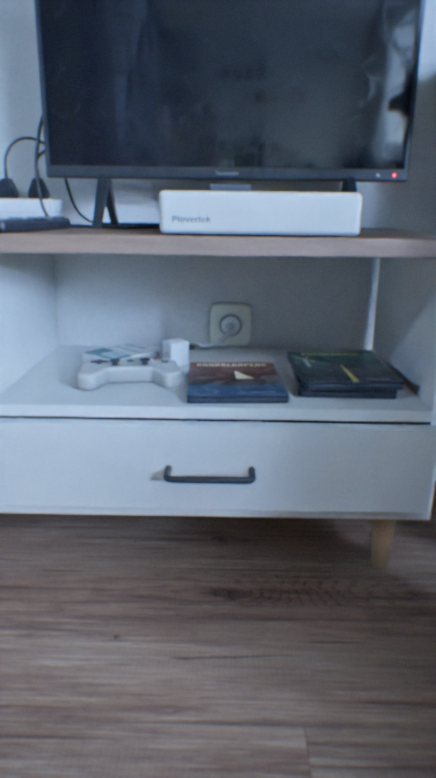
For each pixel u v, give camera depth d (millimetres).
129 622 753
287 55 843
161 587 823
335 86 854
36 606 781
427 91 991
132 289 1097
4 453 770
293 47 840
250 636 731
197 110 866
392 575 856
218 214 679
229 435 758
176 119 870
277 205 675
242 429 755
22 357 898
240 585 829
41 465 774
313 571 863
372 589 824
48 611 772
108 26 835
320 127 871
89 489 784
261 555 901
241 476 775
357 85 854
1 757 568
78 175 895
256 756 572
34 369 933
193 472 774
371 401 799
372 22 830
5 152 962
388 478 773
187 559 888
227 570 863
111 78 855
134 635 731
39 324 977
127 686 653
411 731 601
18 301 877
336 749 580
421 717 618
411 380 853
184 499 786
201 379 843
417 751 579
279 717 616
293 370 915
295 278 1087
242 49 842
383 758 572
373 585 833
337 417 770
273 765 563
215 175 893
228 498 785
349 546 928
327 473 772
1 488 785
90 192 1047
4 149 1027
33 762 563
